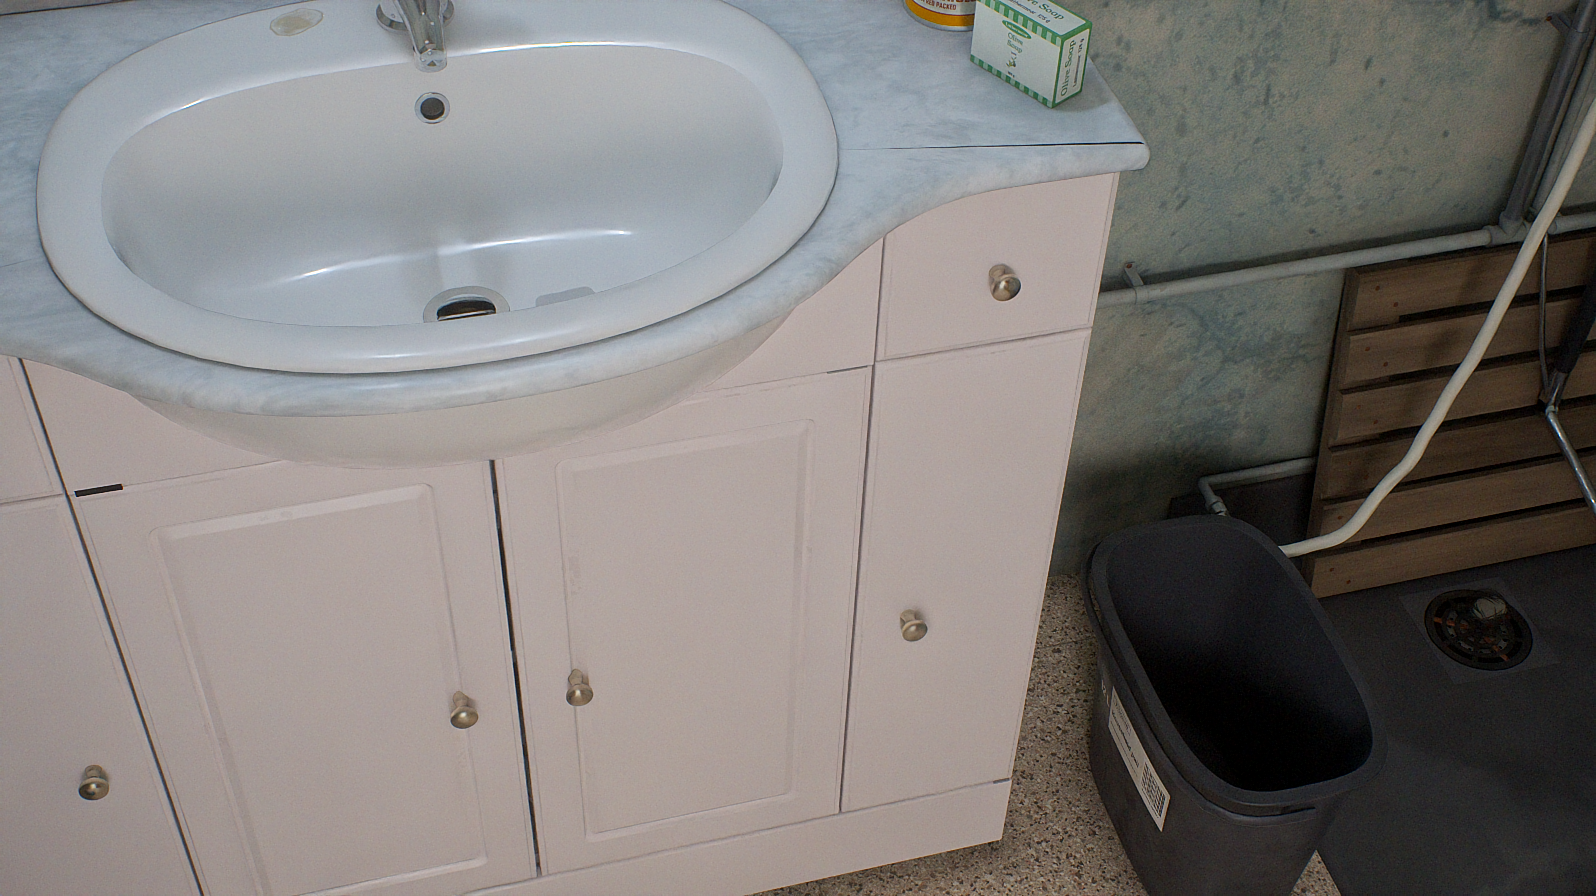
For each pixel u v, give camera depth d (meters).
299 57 1.327
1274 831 1.704
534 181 1.411
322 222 1.382
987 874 1.895
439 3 1.292
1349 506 2.086
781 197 1.231
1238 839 1.707
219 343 1.117
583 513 1.420
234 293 1.351
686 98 1.371
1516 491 2.142
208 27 1.352
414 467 1.236
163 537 1.330
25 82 1.314
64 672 1.391
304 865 1.623
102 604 1.361
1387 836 1.933
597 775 1.645
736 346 1.234
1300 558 2.200
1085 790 1.970
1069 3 1.636
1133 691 1.777
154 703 1.438
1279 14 1.705
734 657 1.584
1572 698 2.066
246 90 1.306
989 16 1.329
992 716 1.741
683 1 1.392
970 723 1.739
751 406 1.390
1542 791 1.978
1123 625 1.928
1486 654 2.107
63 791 1.478
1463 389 2.039
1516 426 2.089
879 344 1.384
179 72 1.310
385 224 1.397
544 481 1.386
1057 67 1.303
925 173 1.270
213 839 1.567
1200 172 1.811
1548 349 2.133
